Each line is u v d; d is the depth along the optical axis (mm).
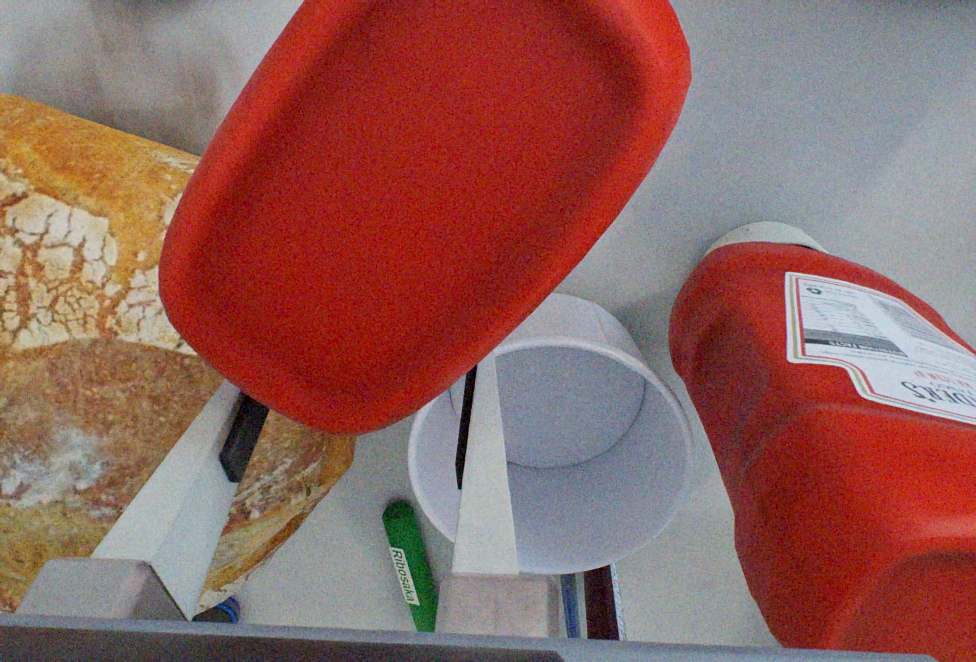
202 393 205
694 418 295
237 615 352
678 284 269
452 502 263
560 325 237
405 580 325
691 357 203
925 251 259
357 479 317
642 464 272
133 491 203
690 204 255
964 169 245
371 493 320
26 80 246
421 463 247
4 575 226
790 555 125
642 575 335
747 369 173
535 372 281
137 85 245
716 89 237
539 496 288
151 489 106
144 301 199
